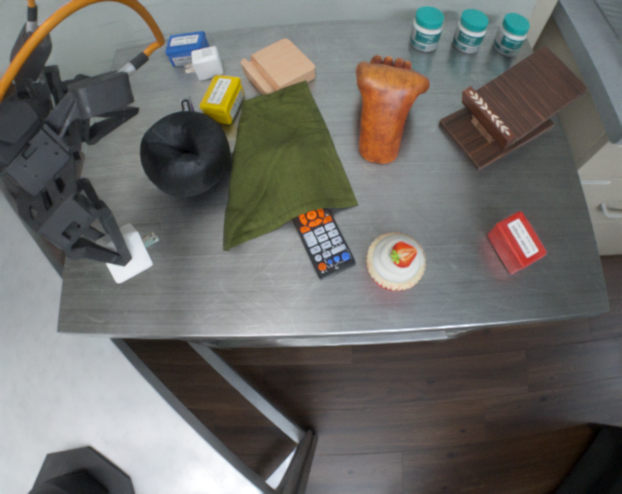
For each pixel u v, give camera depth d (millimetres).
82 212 246
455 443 1154
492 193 488
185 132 468
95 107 262
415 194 493
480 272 458
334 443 1183
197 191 483
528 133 467
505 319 438
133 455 501
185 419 519
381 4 589
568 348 1214
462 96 486
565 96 449
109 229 301
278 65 544
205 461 495
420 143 516
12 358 553
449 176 499
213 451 499
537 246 422
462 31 530
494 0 558
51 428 515
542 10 561
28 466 496
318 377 1251
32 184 261
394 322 447
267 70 542
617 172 618
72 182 244
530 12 572
